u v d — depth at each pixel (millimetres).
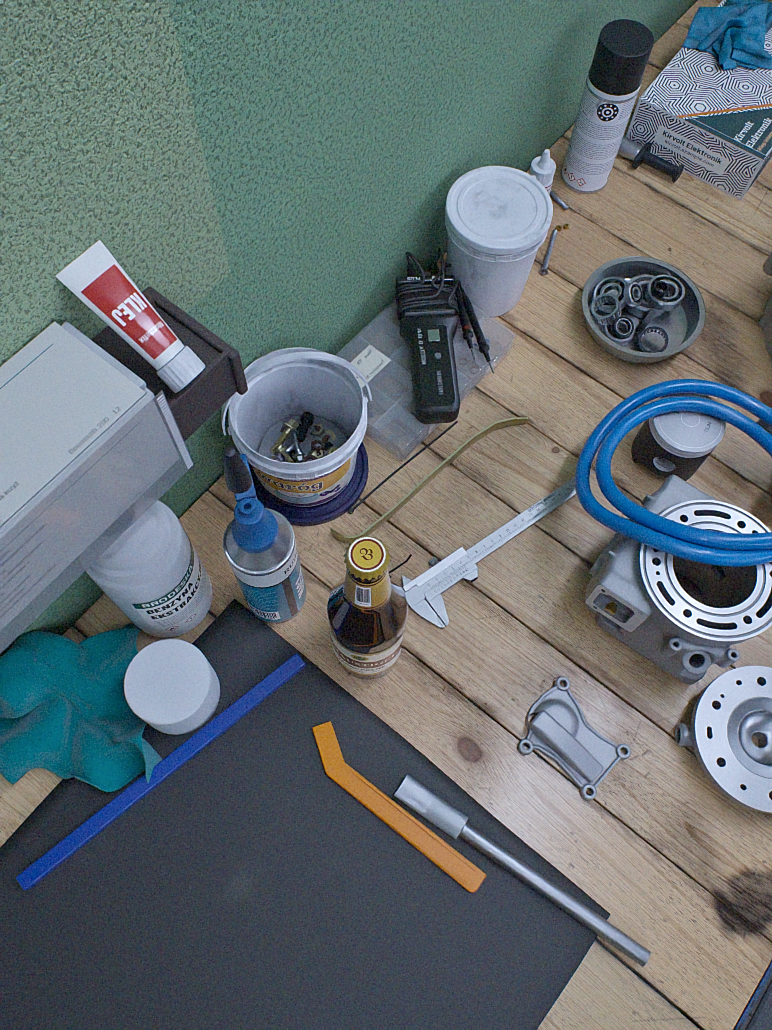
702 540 700
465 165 903
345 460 769
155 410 528
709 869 733
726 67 1030
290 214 688
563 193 1036
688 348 949
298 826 737
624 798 755
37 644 753
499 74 837
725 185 1033
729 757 738
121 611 816
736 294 980
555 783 759
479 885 716
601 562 771
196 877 719
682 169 1033
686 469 848
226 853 727
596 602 761
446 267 907
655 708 788
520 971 696
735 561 697
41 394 516
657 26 1126
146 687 725
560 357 944
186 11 476
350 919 708
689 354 946
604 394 923
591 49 989
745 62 1030
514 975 694
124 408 513
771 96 1018
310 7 556
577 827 745
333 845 731
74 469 497
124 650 782
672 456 828
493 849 720
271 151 616
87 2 422
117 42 451
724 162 1010
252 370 727
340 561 840
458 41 735
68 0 413
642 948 693
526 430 903
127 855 725
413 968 695
